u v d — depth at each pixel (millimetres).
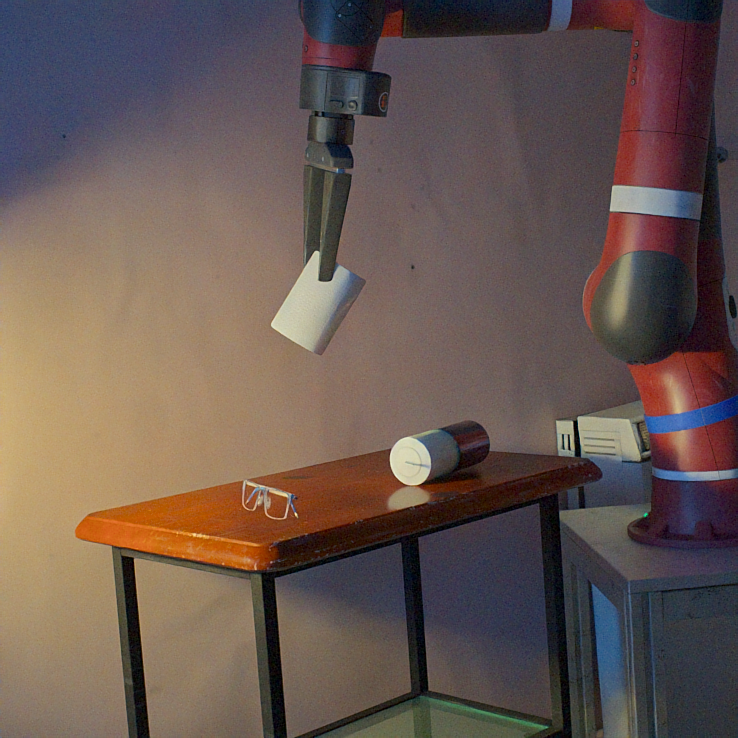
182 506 1605
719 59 2528
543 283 2201
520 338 2165
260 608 1404
